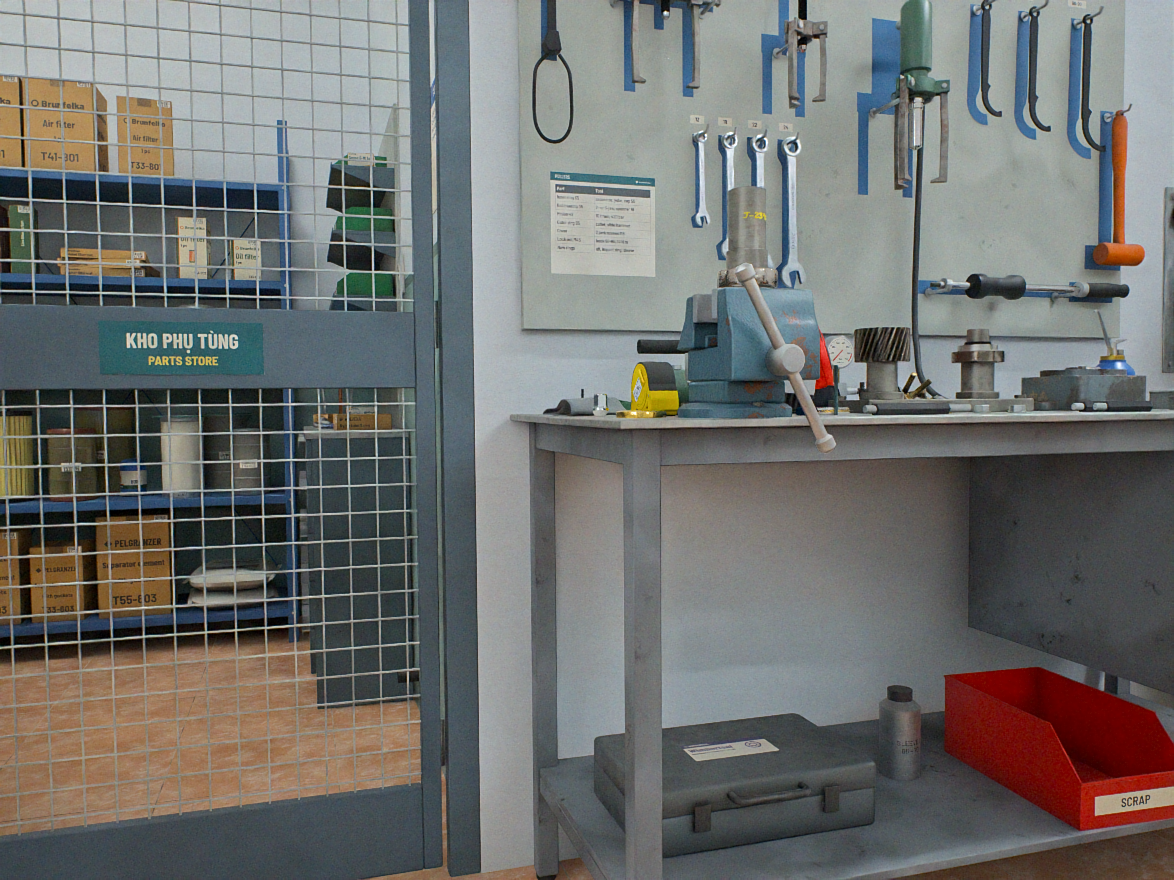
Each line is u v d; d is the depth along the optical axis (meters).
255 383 1.642
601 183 1.784
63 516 3.701
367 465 2.772
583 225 1.777
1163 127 2.212
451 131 1.719
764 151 1.854
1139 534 1.585
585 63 1.766
